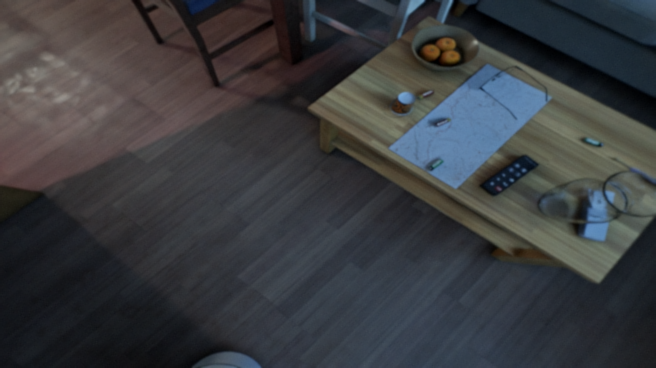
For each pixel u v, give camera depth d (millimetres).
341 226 1228
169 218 1232
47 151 1311
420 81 948
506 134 895
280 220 1233
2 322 1115
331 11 1545
